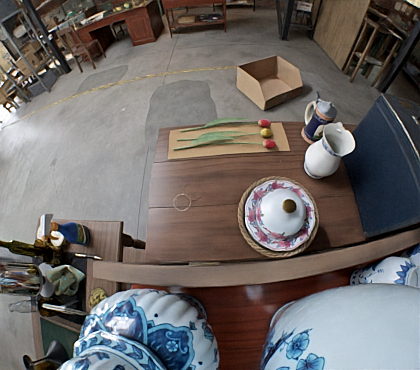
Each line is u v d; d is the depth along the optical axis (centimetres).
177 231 58.9
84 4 284.1
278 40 259.6
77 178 157.5
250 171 67.0
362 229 55.5
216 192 64.1
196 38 268.2
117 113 192.1
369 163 51.2
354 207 59.1
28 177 163.4
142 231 134.4
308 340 15.8
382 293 15.2
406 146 34.2
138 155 164.1
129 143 171.0
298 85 185.1
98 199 146.9
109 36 292.0
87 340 14.9
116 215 140.3
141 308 21.7
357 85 206.4
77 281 50.9
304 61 227.6
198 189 64.9
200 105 187.4
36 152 179.9
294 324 21.4
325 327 15.7
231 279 35.1
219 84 202.3
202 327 23.7
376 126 45.4
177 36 278.9
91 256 56.3
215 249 56.2
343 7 156.9
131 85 214.8
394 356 7.0
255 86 167.2
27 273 39.4
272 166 67.5
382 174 45.2
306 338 16.3
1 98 206.9
